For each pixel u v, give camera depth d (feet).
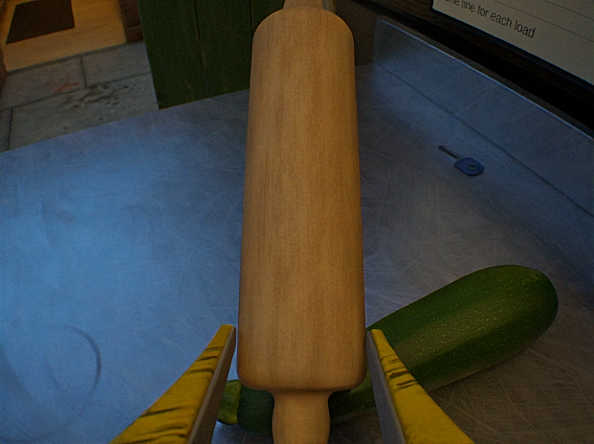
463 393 0.809
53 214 1.209
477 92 1.427
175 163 1.377
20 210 1.225
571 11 1.033
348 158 0.508
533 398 0.793
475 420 0.769
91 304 0.976
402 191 1.256
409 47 1.670
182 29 2.875
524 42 1.194
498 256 1.066
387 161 1.365
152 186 1.293
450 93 1.547
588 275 1.012
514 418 0.767
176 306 0.972
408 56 1.693
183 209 1.214
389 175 1.312
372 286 1.007
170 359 0.874
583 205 1.182
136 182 1.309
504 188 1.262
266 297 0.445
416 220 1.166
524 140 1.311
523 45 1.200
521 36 1.197
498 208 1.197
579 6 1.008
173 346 0.897
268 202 0.477
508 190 1.255
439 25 1.597
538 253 1.070
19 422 0.765
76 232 1.152
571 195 1.211
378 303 0.971
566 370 0.832
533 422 0.759
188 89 3.151
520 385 0.815
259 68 0.549
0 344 0.892
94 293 1.000
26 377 0.837
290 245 0.453
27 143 7.200
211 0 2.820
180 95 3.159
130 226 1.167
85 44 10.660
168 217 1.191
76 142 1.489
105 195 1.267
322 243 0.456
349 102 0.536
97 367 0.859
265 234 0.467
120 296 0.993
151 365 0.864
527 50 1.194
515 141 1.345
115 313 0.958
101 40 10.805
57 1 14.183
